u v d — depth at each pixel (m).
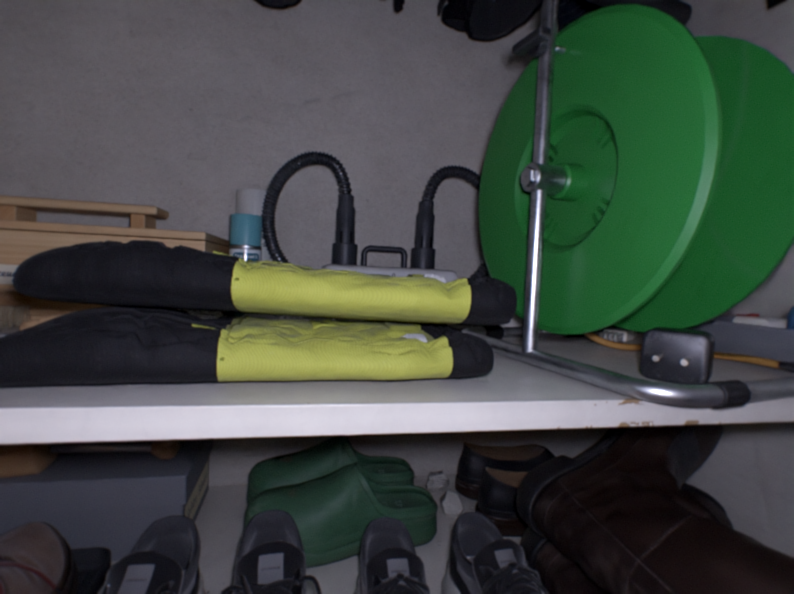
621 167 0.350
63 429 0.240
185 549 0.515
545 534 0.513
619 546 0.415
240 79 0.753
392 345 0.306
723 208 0.383
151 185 0.735
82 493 0.559
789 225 0.340
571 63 0.401
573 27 0.400
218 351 0.272
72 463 0.603
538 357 0.396
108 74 0.713
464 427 0.287
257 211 0.698
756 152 0.360
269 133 0.768
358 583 0.510
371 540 0.536
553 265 0.419
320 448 0.739
